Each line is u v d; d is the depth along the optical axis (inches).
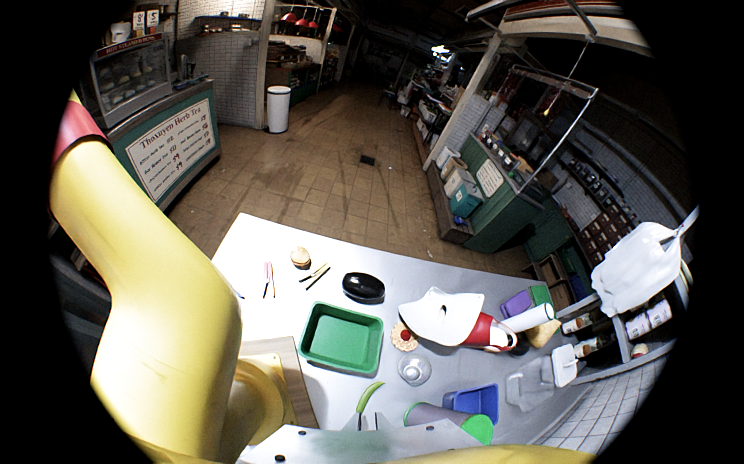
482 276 19.71
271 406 5.40
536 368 12.67
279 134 85.55
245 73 59.89
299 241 15.67
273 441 2.19
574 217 68.72
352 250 16.86
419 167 105.52
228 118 76.78
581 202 64.91
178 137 34.36
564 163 71.94
